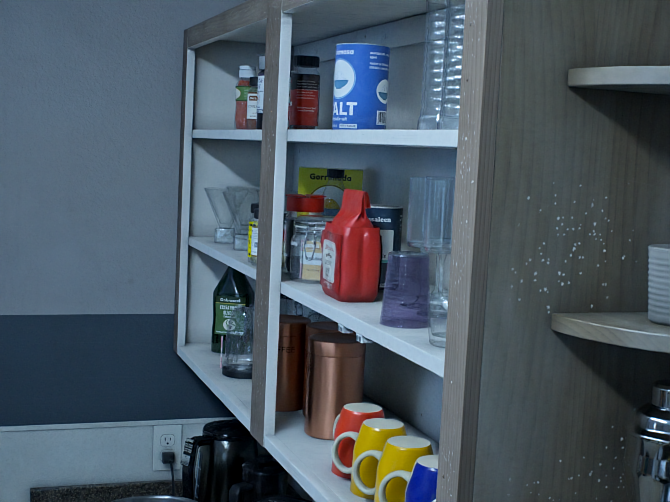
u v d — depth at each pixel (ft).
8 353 7.804
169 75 7.981
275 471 7.525
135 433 8.206
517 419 3.512
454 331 3.499
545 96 3.409
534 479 3.563
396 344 4.126
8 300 7.761
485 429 3.474
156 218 8.072
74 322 7.946
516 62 3.359
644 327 3.288
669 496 3.326
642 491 3.371
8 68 7.575
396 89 6.350
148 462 8.268
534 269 3.468
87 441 8.082
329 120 7.520
